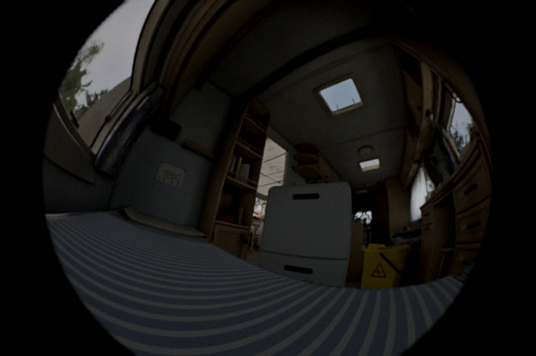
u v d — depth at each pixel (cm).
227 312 9.4
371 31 42.5
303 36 71.5
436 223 44.0
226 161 98.9
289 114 162.7
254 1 22.8
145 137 75.5
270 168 313.4
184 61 41.9
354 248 125.4
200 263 24.8
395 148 167.3
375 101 110.9
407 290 7.6
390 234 209.4
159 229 45.6
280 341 5.4
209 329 5.7
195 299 10.1
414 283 45.7
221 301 11.5
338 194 69.8
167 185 85.2
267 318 9.3
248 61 101.9
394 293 8.8
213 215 82.0
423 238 62.9
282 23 62.7
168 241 32.7
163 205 80.2
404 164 179.4
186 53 35.2
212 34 31.6
